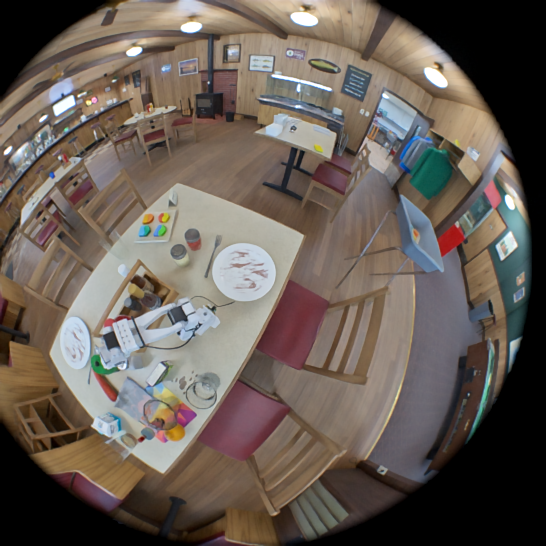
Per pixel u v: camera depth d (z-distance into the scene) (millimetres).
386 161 3585
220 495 372
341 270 1500
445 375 716
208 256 634
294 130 1406
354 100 1956
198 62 2345
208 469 571
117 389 360
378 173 2839
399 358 1032
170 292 502
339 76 1643
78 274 1293
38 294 458
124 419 303
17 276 1067
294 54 1595
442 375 741
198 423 347
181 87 3241
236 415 567
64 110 1933
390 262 1595
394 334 1168
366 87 1510
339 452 215
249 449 464
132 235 664
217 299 557
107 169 2299
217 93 2911
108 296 523
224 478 520
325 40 930
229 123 3332
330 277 1458
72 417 508
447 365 789
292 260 645
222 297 562
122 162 2383
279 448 714
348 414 827
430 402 592
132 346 211
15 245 1342
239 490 428
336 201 1896
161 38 1012
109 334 205
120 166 2308
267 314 541
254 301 561
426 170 1034
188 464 580
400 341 1123
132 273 377
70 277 692
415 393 762
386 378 949
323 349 1143
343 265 1529
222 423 541
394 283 1456
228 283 576
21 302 853
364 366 394
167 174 2100
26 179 1475
